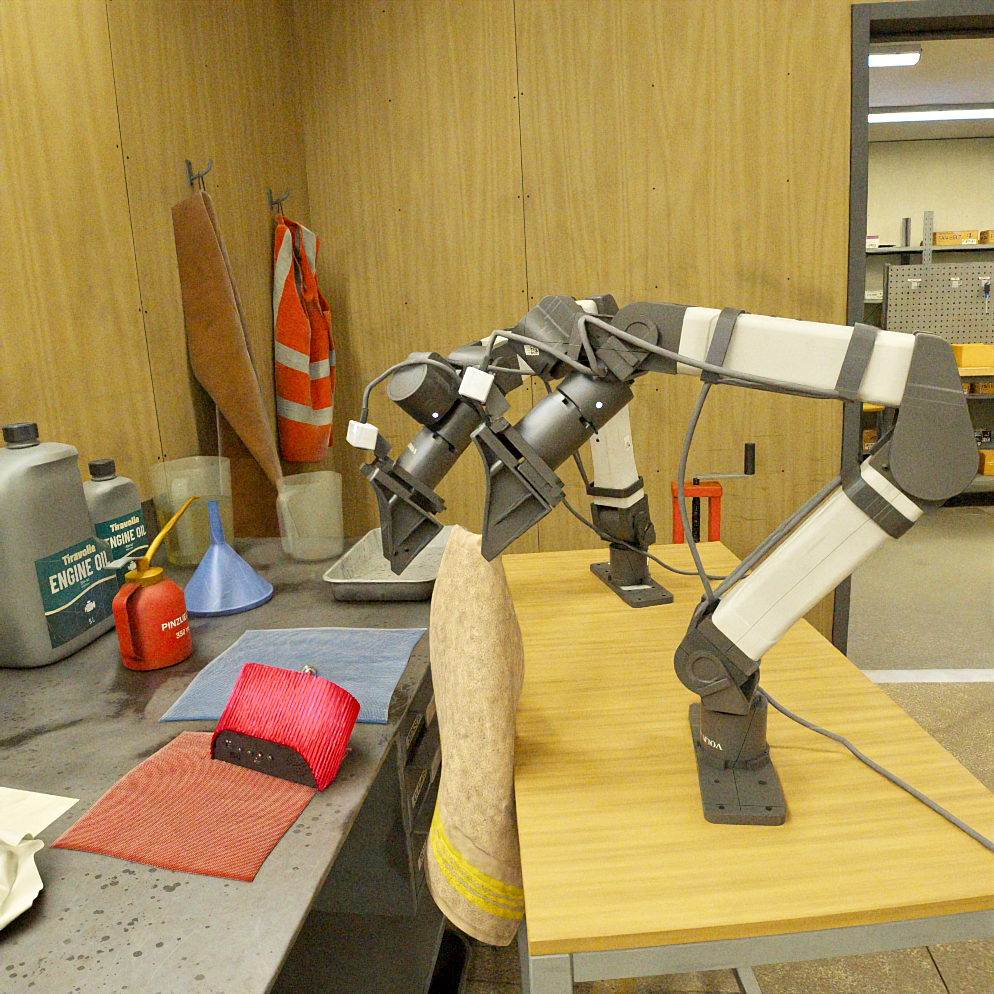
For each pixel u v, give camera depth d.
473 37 2.323
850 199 2.286
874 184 6.184
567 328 0.705
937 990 1.437
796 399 2.450
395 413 2.631
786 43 2.214
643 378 2.498
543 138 2.367
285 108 2.314
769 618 0.675
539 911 0.570
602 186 2.378
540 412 0.707
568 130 2.352
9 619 0.983
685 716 0.839
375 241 2.506
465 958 1.454
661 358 0.658
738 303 2.406
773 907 0.558
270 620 1.136
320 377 2.291
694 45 2.249
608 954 0.551
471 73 2.348
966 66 4.115
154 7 1.608
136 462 1.551
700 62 2.258
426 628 1.074
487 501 0.716
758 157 2.299
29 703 0.903
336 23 2.363
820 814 0.660
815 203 2.308
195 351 1.747
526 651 1.028
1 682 0.963
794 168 2.293
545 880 0.603
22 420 1.236
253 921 0.549
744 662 0.687
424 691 1.068
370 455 2.678
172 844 0.636
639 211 2.381
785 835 0.636
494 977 1.554
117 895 0.578
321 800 0.694
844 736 0.778
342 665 0.971
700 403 0.652
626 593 1.190
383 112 2.409
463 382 0.676
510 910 0.757
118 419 1.494
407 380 0.856
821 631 2.615
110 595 1.127
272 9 2.216
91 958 0.516
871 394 0.596
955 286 4.950
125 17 1.506
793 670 0.928
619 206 2.385
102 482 1.216
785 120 2.265
